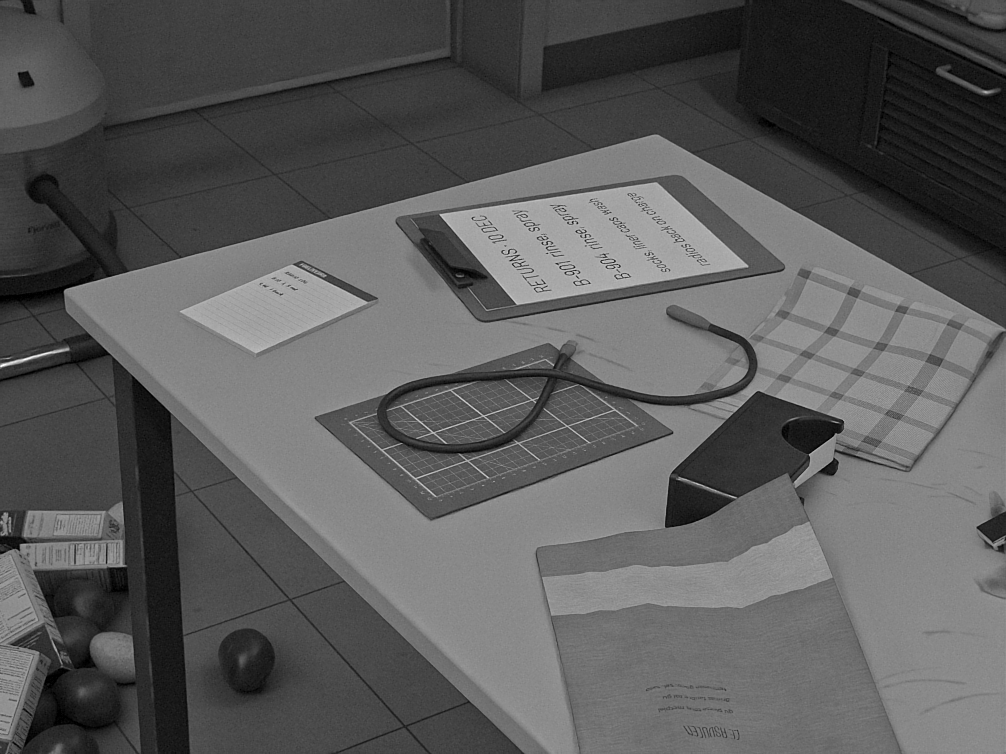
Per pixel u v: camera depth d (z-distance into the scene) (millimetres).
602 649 1439
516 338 1835
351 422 1697
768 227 2048
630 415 1721
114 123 4023
